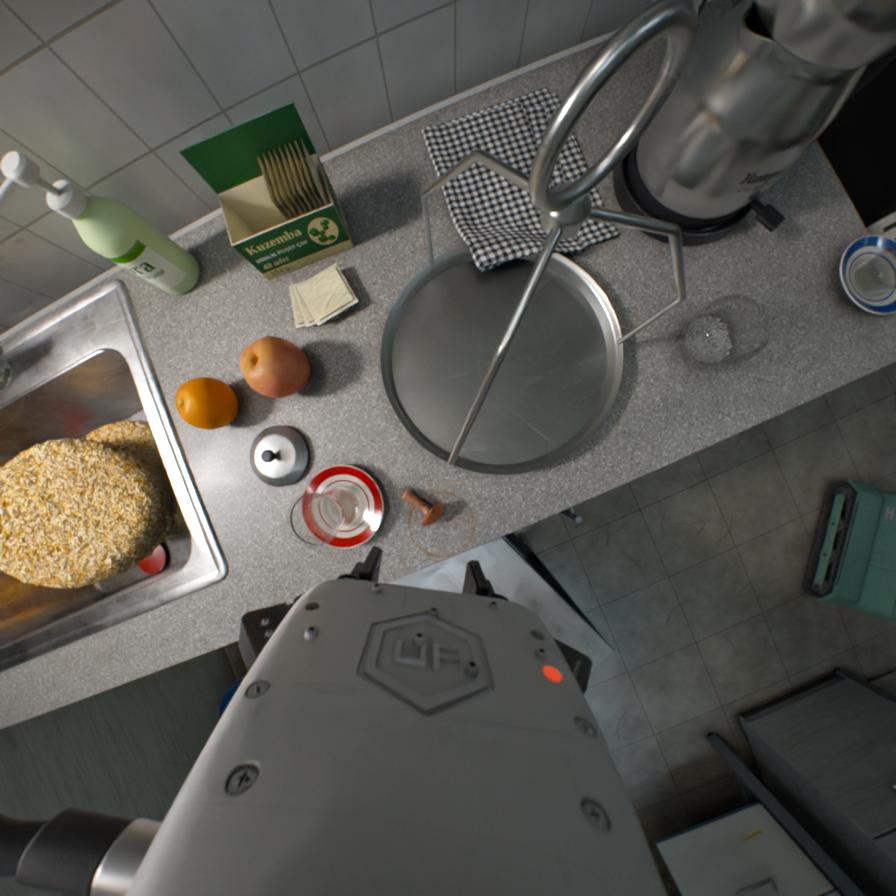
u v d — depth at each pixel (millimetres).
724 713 1212
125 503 424
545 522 1274
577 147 389
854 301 350
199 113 308
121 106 276
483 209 392
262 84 308
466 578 190
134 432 495
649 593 1242
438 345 393
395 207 404
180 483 413
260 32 270
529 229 384
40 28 212
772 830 886
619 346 364
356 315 404
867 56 194
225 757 52
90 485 411
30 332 432
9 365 430
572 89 85
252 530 408
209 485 413
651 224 158
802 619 1200
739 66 230
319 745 56
